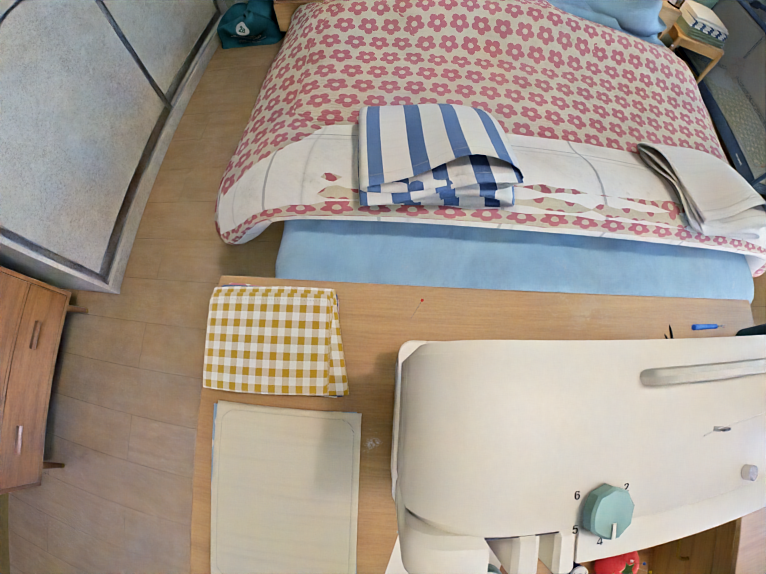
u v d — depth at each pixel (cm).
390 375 41.6
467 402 14.2
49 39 68.3
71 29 75.4
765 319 115.4
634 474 12.4
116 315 118.2
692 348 14.4
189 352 113.9
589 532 11.8
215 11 168.9
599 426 13.3
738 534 20.3
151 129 132.7
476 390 14.2
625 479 12.4
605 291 66.9
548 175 61.3
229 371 36.4
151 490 96.1
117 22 98.2
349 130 73.5
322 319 38.7
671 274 67.4
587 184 60.4
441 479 13.5
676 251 69.7
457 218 60.1
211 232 130.3
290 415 39.5
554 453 13.0
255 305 38.9
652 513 11.9
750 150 121.8
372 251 68.8
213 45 169.5
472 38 83.8
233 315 38.5
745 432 12.5
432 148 55.1
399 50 85.2
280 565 32.9
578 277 67.4
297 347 37.5
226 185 77.0
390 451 38.5
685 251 69.7
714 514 11.3
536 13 80.6
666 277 67.3
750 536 19.7
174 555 88.2
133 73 112.7
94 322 117.0
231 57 169.9
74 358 111.5
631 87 82.5
